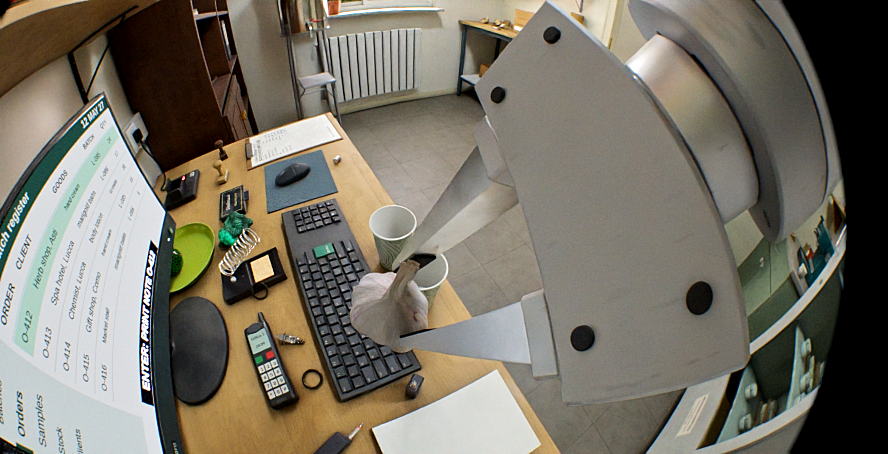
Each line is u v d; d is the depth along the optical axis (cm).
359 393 37.1
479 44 258.8
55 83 21.1
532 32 6.9
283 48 188.2
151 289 34.3
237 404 36.0
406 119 248.3
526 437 31.3
